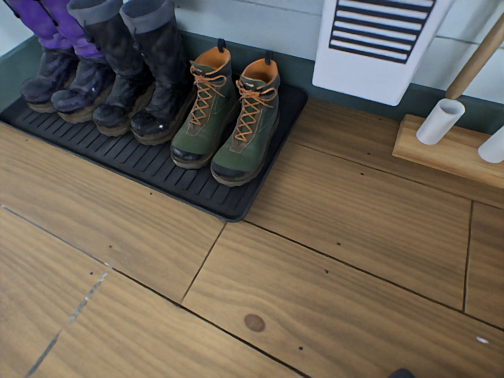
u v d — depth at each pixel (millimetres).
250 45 618
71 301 432
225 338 393
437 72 489
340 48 405
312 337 387
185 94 597
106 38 493
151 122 542
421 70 498
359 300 409
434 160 508
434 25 330
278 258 449
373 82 429
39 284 449
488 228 457
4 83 664
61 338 404
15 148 612
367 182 517
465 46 436
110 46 510
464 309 397
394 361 367
